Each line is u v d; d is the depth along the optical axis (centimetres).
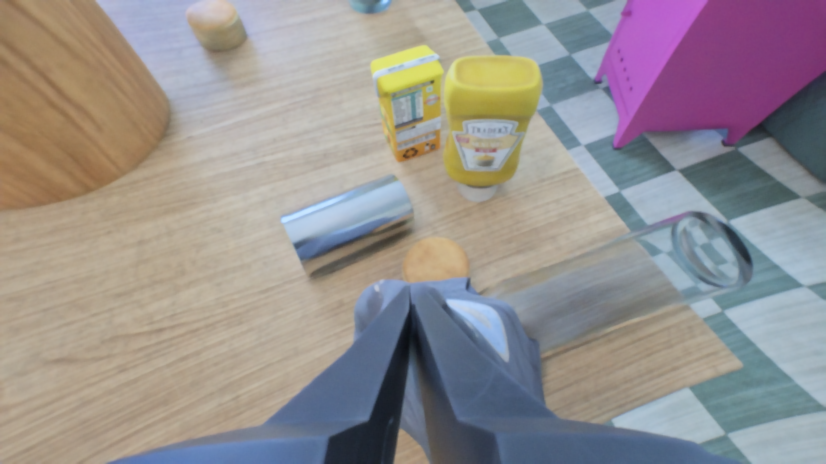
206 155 46.0
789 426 114.3
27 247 40.8
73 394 34.3
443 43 54.9
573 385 33.4
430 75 36.8
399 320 10.1
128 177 44.6
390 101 37.3
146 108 44.6
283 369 34.4
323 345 35.3
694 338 35.1
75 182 42.1
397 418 9.9
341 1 59.8
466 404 7.1
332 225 34.7
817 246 138.1
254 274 38.7
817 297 130.2
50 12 36.0
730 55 125.3
